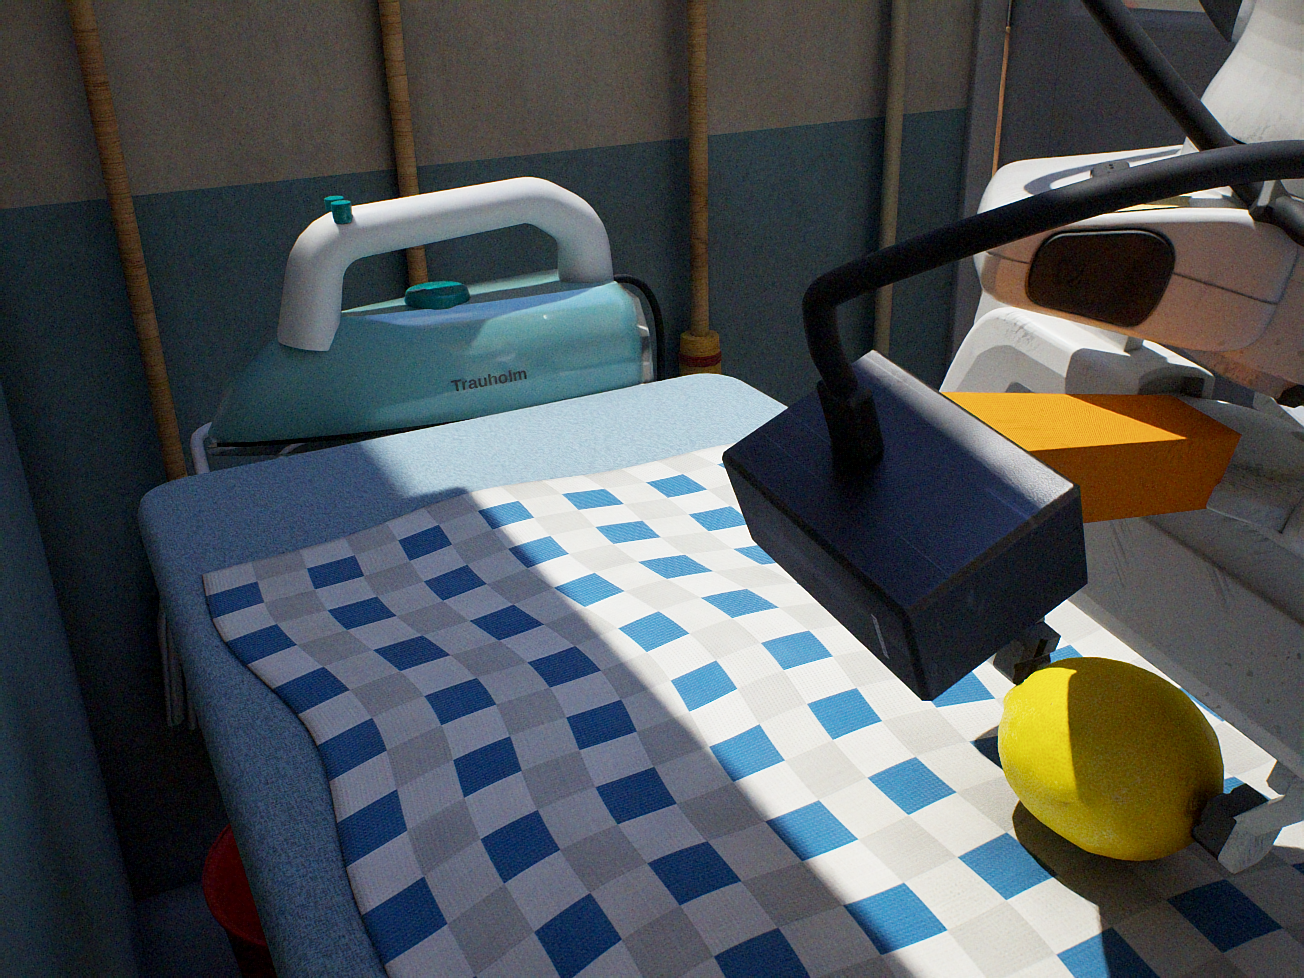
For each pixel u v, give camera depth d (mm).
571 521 625
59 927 587
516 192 781
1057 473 248
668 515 628
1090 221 292
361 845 409
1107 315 299
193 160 1335
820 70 1648
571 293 804
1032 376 378
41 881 555
